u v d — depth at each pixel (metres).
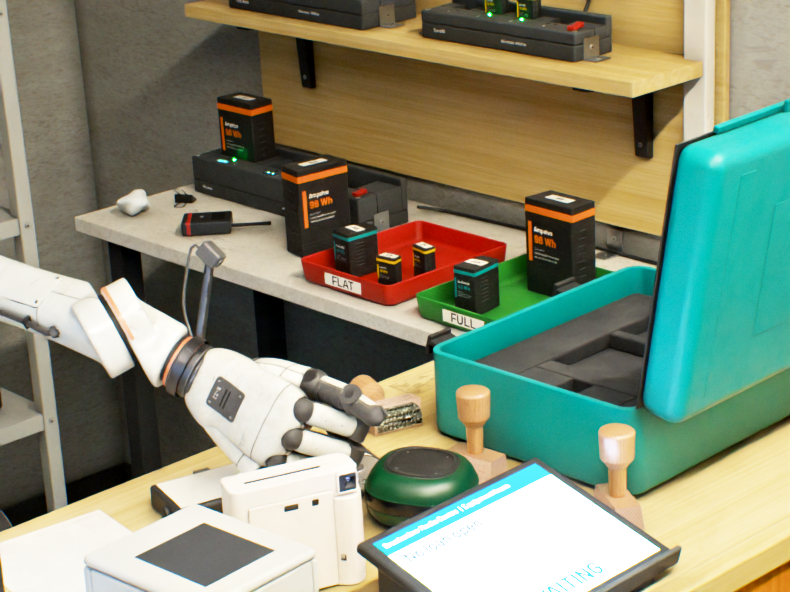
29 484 4.061
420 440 2.156
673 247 1.841
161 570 1.617
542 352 2.203
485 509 1.840
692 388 1.896
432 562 1.760
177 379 1.959
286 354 3.565
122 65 3.815
